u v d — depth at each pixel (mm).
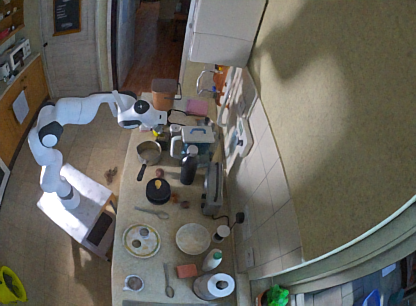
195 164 1025
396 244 238
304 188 516
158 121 1027
